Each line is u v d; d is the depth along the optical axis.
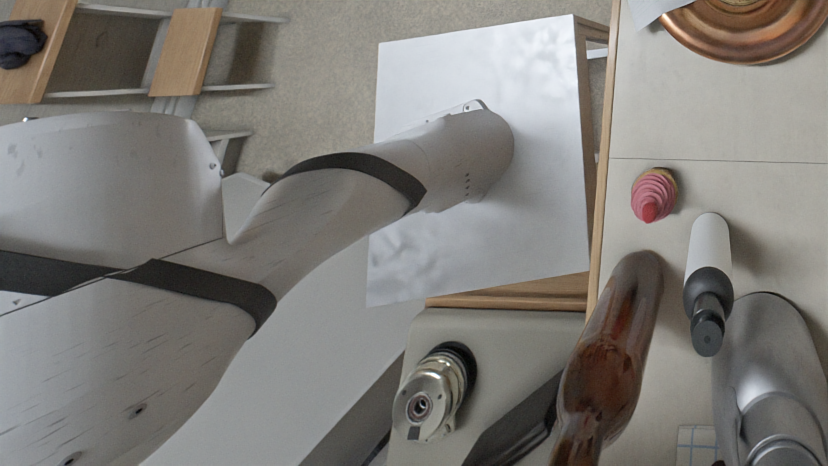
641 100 0.427
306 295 0.900
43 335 0.162
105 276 0.180
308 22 1.375
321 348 0.813
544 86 0.536
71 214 0.179
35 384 0.157
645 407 0.362
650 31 0.445
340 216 0.287
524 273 0.483
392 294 0.479
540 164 0.513
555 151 0.516
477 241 0.492
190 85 1.110
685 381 0.366
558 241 0.491
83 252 0.178
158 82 1.114
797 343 0.318
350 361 0.807
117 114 0.211
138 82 1.191
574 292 0.875
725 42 0.401
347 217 0.293
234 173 1.260
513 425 0.655
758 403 0.277
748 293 0.383
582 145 0.519
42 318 0.164
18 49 0.902
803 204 0.401
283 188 0.289
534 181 0.508
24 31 0.915
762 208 0.400
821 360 0.369
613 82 0.433
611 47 0.441
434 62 0.546
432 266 0.486
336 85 1.322
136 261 0.190
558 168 0.511
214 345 0.206
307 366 0.778
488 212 0.500
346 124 1.292
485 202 0.503
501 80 0.539
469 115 0.488
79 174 0.185
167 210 0.206
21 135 0.180
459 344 0.747
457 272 0.484
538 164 0.513
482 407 0.726
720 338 0.241
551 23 0.557
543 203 0.501
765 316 0.342
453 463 0.707
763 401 0.277
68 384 0.163
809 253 0.390
